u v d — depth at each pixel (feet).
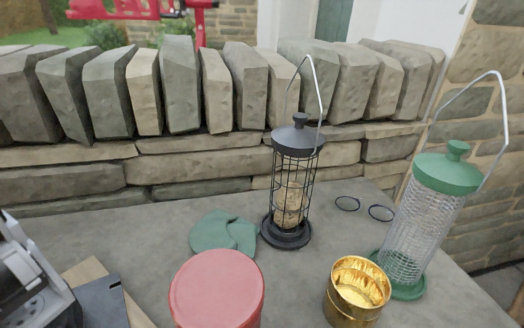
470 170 1.026
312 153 1.262
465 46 2.021
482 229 3.733
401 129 2.278
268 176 2.245
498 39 2.059
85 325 1.082
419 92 2.148
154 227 1.688
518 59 2.228
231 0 12.441
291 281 1.411
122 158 1.869
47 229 1.621
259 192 2.056
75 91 1.547
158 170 1.913
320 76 1.880
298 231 1.588
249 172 2.123
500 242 4.168
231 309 0.865
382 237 1.716
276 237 1.606
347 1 4.734
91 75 1.507
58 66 1.467
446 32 2.118
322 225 1.784
